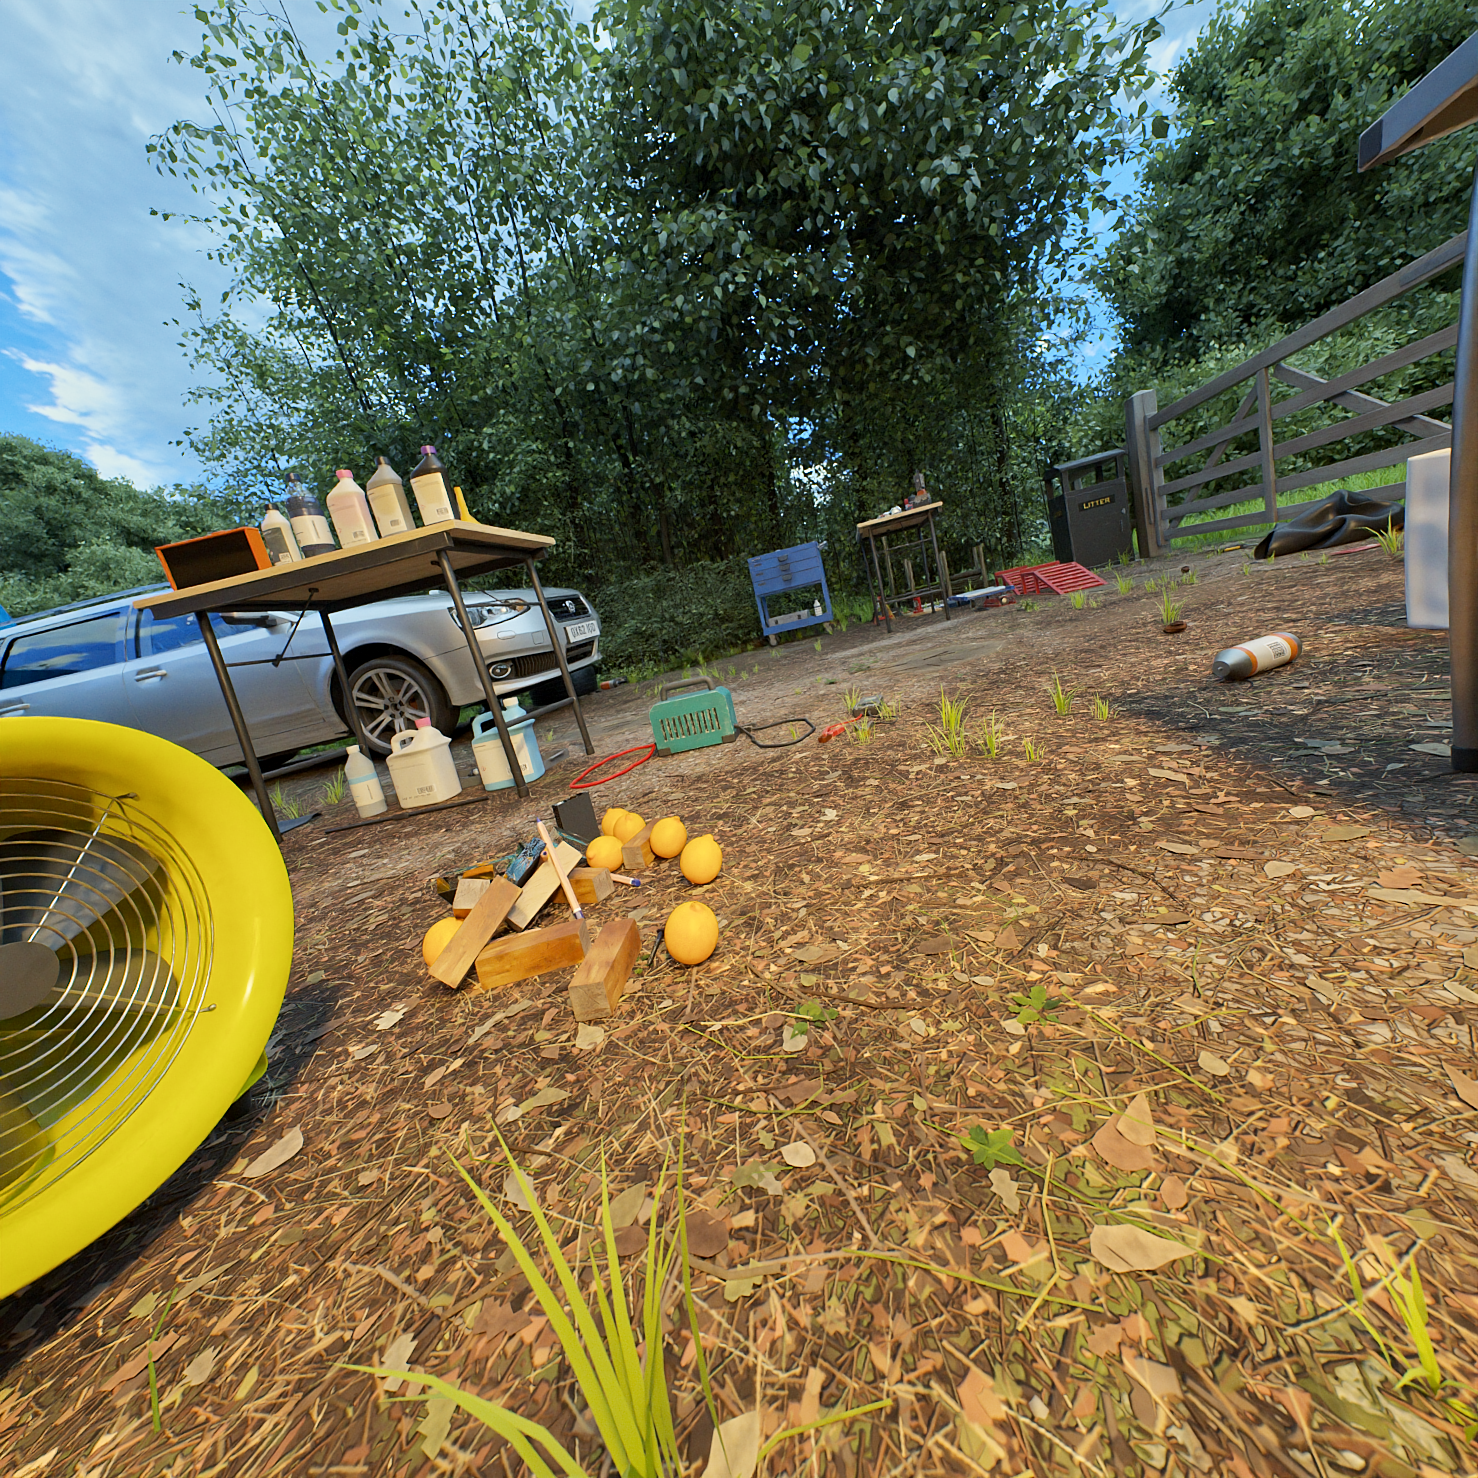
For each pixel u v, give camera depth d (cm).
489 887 83.8
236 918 67.0
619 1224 43.5
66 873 58.9
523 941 80.6
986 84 610.0
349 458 846.8
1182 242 1247.9
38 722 52.0
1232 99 1197.2
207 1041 61.9
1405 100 69.2
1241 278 1187.0
